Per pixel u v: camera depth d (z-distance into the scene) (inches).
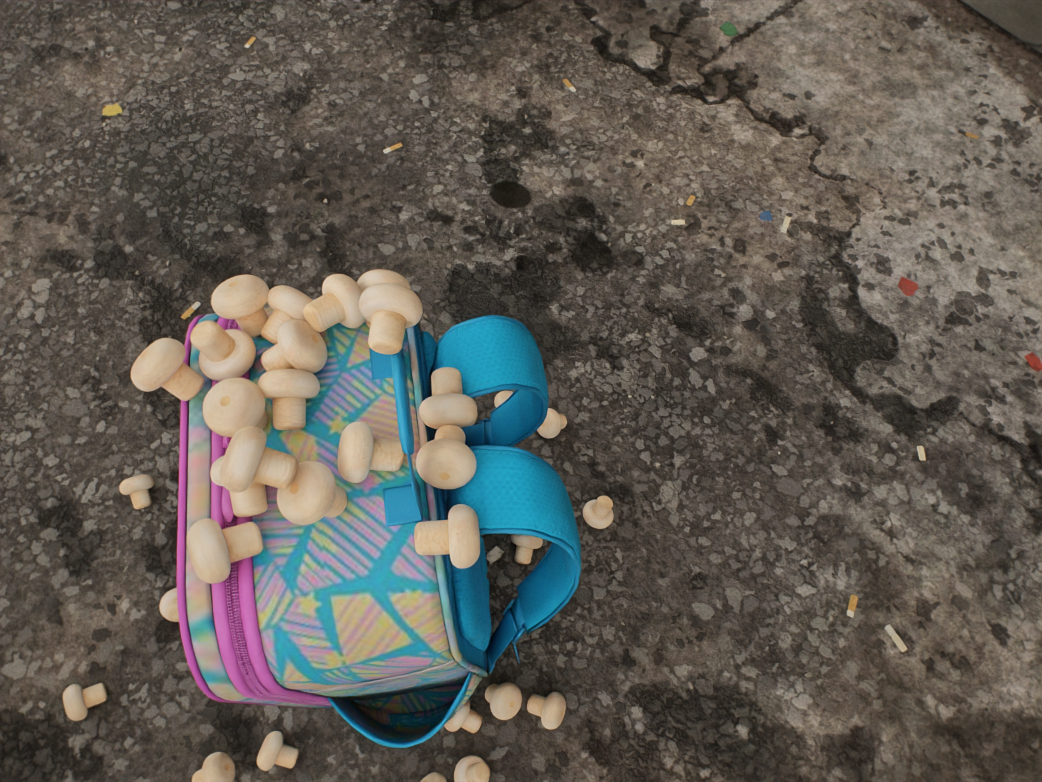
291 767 28.17
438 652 17.18
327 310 17.46
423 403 17.27
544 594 23.94
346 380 18.09
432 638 16.78
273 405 17.04
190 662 16.05
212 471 15.85
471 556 15.65
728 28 46.26
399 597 16.25
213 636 16.01
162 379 16.59
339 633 16.28
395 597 16.23
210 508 16.79
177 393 17.25
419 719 27.83
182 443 17.38
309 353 17.18
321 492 15.32
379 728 25.86
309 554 16.31
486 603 24.64
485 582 25.57
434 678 22.49
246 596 16.02
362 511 16.71
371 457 16.17
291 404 16.93
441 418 17.10
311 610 16.11
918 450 34.40
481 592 23.07
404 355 18.53
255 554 15.98
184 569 16.17
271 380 16.60
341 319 17.88
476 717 28.80
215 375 17.41
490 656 27.84
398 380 15.79
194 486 16.92
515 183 40.82
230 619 16.02
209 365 17.43
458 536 15.47
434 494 17.82
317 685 17.50
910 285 38.30
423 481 17.16
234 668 16.27
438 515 17.80
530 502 17.06
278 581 16.13
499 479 17.10
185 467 17.14
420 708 28.11
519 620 25.79
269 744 27.75
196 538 15.06
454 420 17.21
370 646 16.56
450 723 28.23
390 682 20.28
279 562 16.24
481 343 18.64
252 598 16.05
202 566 15.00
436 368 19.33
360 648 16.54
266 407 17.80
